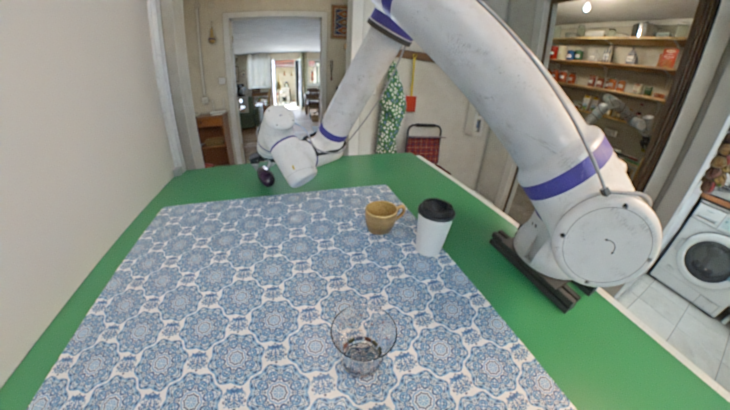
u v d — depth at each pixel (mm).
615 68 1857
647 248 209
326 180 989
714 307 960
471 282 511
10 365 196
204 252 554
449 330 401
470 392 295
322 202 822
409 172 1109
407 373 330
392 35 498
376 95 1652
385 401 290
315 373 325
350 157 1266
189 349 326
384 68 590
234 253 564
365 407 282
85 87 427
